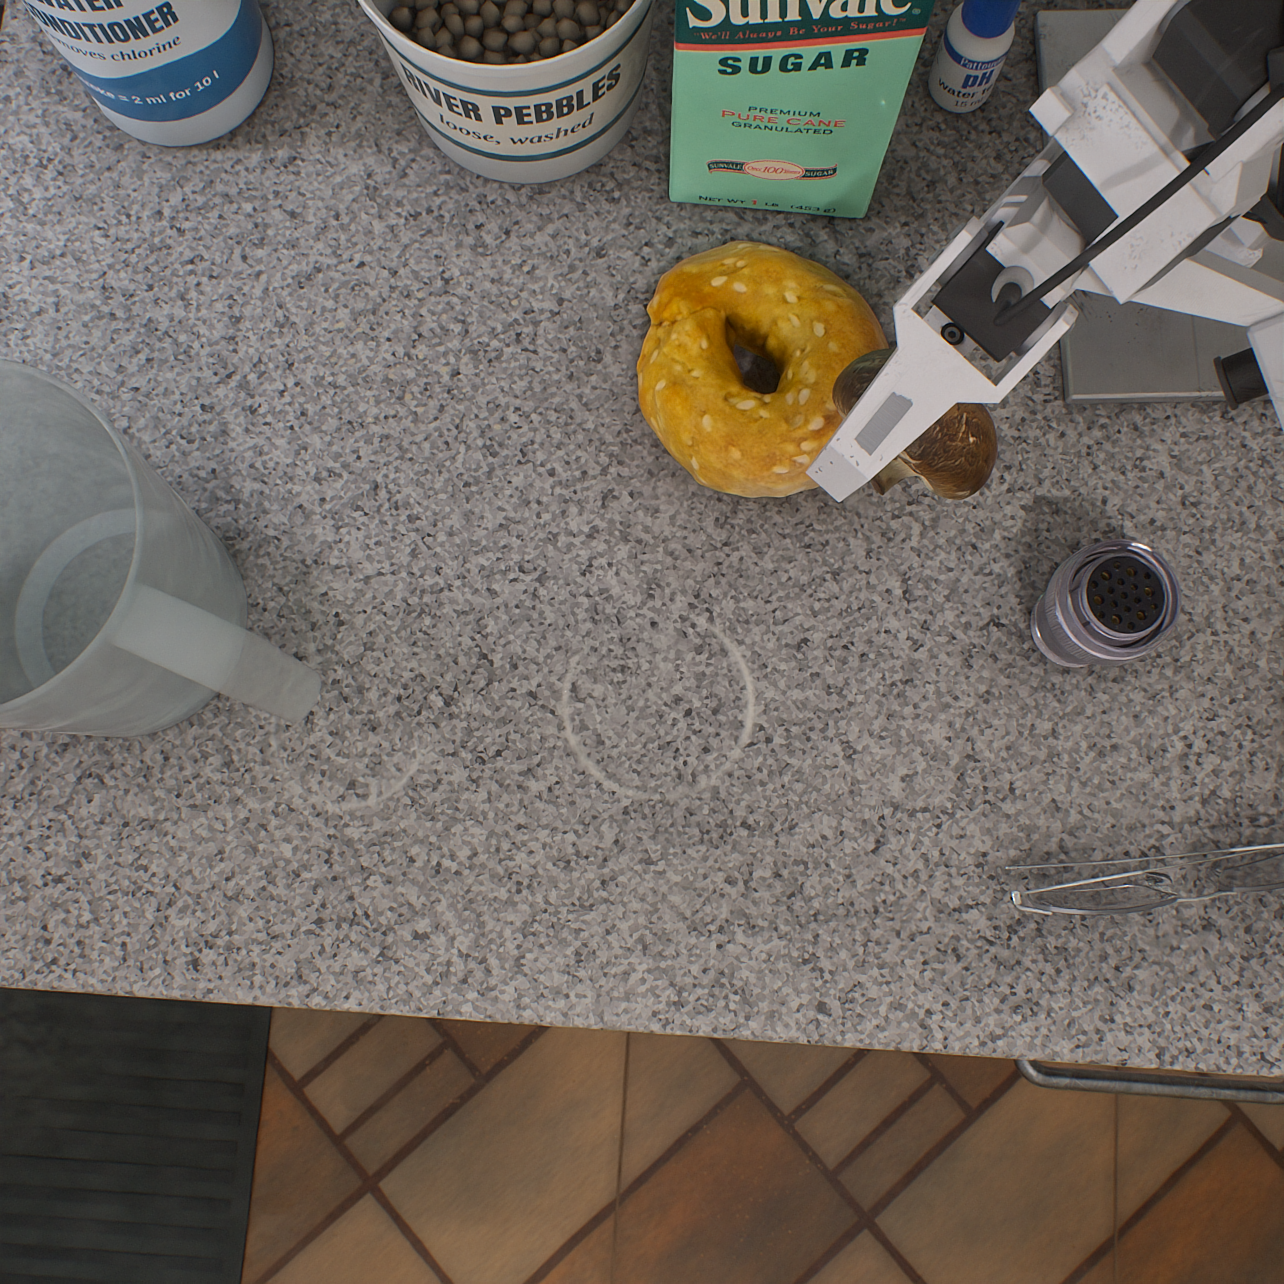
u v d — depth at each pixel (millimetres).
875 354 436
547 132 548
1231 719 555
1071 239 384
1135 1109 1349
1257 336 376
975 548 568
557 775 550
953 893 542
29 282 588
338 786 549
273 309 586
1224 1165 1339
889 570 566
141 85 548
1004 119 604
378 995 534
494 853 544
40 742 552
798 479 536
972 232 387
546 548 567
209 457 574
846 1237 1326
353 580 565
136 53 528
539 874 543
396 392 580
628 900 541
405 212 595
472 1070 1353
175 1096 1343
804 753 552
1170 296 384
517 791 549
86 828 546
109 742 552
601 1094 1349
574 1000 534
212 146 600
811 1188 1334
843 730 554
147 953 537
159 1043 1352
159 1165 1331
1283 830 547
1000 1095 1351
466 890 542
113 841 545
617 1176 1335
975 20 547
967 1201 1332
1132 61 363
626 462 574
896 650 560
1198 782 551
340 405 579
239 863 543
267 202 596
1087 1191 1334
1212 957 538
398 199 596
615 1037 1359
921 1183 1335
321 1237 1324
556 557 567
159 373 581
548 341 584
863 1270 1320
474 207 595
